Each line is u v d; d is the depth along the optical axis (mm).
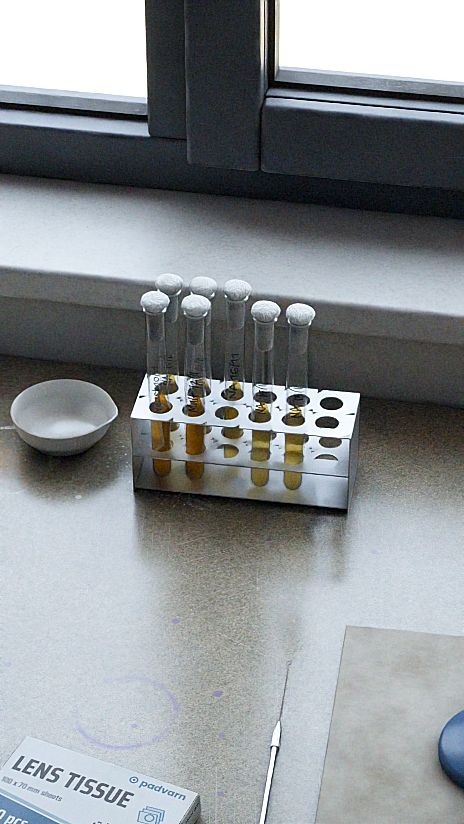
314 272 1591
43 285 1602
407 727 1310
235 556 1460
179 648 1380
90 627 1398
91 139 1684
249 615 1408
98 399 1582
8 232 1644
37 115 1705
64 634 1392
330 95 1623
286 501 1505
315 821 1244
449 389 1609
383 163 1615
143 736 1311
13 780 1254
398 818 1245
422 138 1595
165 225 1652
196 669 1363
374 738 1302
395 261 1604
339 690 1339
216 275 1588
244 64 1590
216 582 1437
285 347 1618
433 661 1362
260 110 1615
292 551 1465
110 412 1565
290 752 1298
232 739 1308
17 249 1622
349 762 1285
